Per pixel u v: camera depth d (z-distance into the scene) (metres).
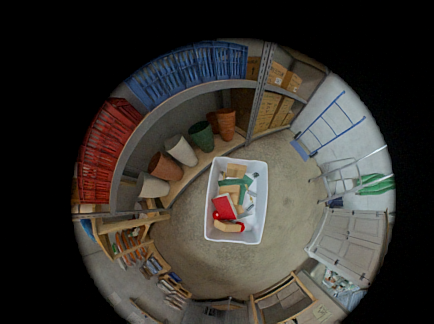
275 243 0.661
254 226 0.604
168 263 0.641
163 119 0.180
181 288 0.590
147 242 0.511
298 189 0.683
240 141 0.601
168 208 0.611
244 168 0.515
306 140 0.610
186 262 0.649
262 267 0.647
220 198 0.492
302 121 0.399
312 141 0.521
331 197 0.428
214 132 0.565
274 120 0.460
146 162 0.343
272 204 0.677
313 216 0.668
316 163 0.702
